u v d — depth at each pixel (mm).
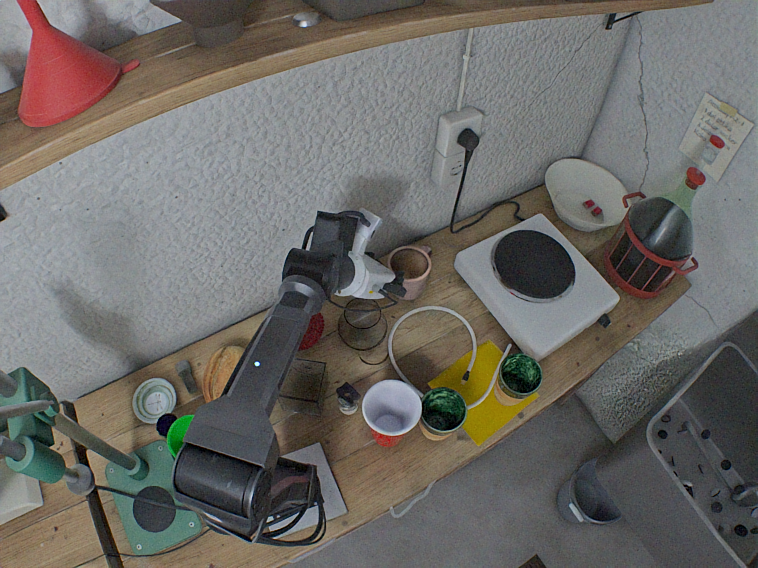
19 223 521
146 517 711
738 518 955
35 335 679
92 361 816
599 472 1037
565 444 1660
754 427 937
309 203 831
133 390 865
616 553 1401
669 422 1125
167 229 696
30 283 603
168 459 780
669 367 1248
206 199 697
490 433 837
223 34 398
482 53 758
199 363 906
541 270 958
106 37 424
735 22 686
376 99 725
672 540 825
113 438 805
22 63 387
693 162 916
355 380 896
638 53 912
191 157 624
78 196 556
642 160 1061
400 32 440
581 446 1653
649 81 925
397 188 934
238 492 368
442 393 796
